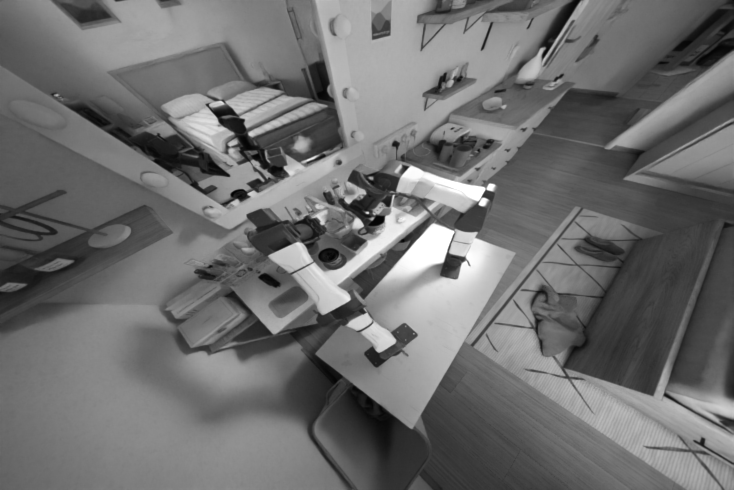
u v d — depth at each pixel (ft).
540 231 5.147
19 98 0.923
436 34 2.182
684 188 5.284
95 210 1.469
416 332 2.099
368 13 1.742
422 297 2.306
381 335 1.535
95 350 1.602
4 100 0.903
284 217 2.914
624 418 3.066
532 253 4.815
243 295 2.405
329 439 2.245
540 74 4.453
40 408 1.152
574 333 3.552
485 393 3.410
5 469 0.923
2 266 1.356
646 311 3.180
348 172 3.164
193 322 2.175
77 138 1.112
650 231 4.823
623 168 6.146
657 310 3.064
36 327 1.485
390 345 1.620
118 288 2.009
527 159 6.844
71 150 1.202
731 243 3.120
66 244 1.451
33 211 1.274
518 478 2.840
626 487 2.703
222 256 2.097
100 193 1.422
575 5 4.287
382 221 2.658
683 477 2.694
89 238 1.464
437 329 2.096
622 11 5.355
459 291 2.303
